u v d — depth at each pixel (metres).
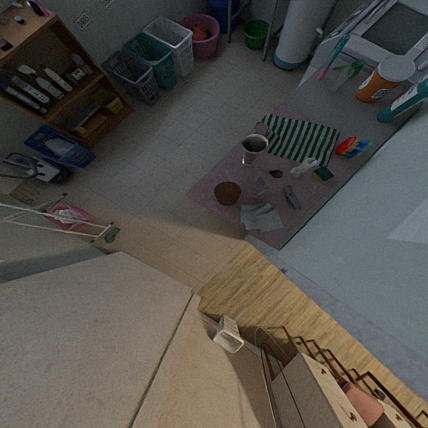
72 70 1.154
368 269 0.249
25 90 0.998
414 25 0.699
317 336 1.373
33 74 0.971
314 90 0.621
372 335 0.181
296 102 0.617
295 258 0.447
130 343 0.688
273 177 0.591
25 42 0.826
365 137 0.605
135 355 0.651
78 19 1.032
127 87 1.416
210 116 1.544
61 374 0.495
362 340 0.184
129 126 1.537
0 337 0.509
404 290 0.191
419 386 0.131
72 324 0.648
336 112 0.613
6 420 0.377
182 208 1.468
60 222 1.344
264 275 1.416
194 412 0.704
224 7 1.410
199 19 1.478
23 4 0.836
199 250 1.436
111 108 1.395
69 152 1.273
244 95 1.563
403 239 0.242
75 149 1.302
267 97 1.560
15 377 0.446
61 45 1.056
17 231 1.119
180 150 1.516
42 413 0.411
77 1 0.979
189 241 1.443
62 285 0.800
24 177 1.066
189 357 0.937
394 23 0.722
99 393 0.496
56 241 1.240
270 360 1.298
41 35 0.971
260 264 1.425
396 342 0.161
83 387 0.491
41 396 0.436
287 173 0.592
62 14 0.975
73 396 0.464
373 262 0.251
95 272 1.004
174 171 1.498
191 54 1.466
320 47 0.661
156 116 1.545
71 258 1.160
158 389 0.608
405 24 0.709
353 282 0.251
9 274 0.821
